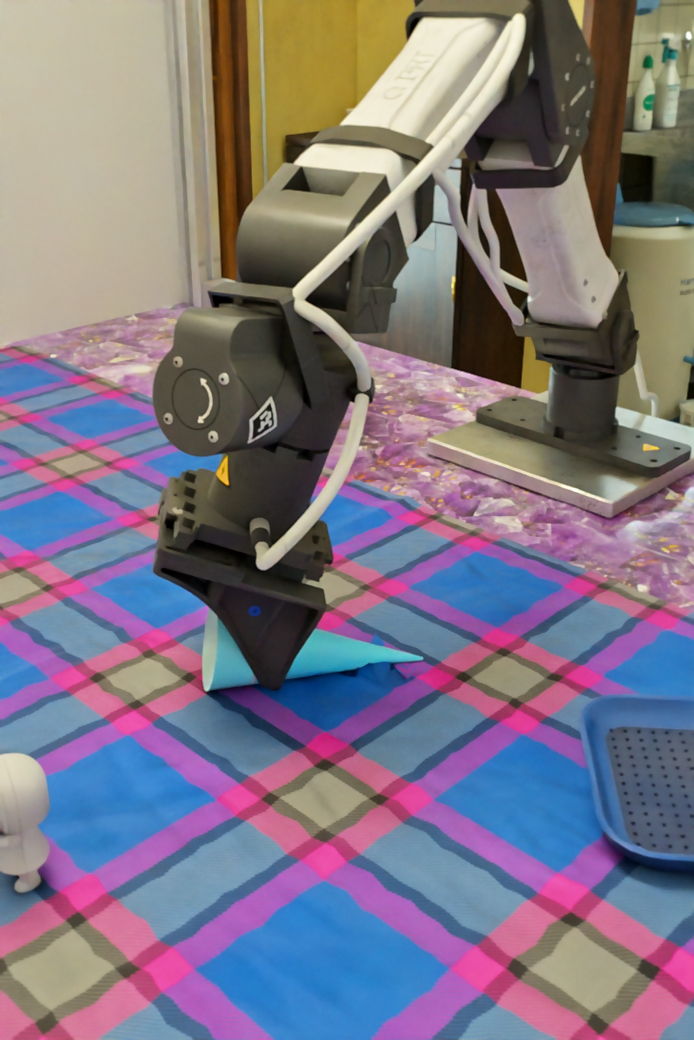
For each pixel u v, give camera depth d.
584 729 0.637
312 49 2.426
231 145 2.369
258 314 0.567
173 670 0.722
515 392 1.210
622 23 2.154
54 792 0.614
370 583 0.826
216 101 2.332
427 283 2.267
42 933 0.524
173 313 1.489
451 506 0.949
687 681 0.713
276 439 0.584
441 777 0.627
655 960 0.510
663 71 3.313
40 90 1.295
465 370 2.315
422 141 0.606
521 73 0.685
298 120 2.459
